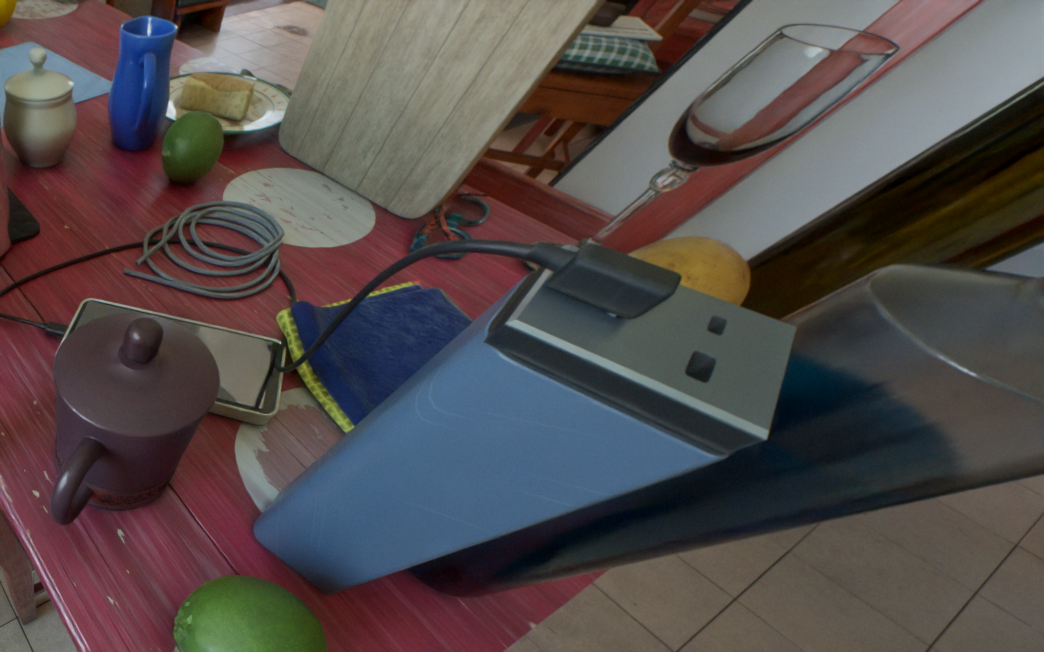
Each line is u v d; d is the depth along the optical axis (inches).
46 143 17.82
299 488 8.30
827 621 36.17
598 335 4.19
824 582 37.81
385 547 7.34
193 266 15.14
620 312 4.25
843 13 21.77
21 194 18.06
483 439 5.15
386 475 6.43
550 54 11.94
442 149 14.77
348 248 15.83
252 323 13.88
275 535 9.43
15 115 17.33
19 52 26.20
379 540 7.34
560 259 4.40
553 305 4.42
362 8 14.97
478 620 9.16
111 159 19.45
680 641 35.55
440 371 5.25
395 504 6.64
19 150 18.43
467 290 14.54
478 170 24.88
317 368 11.84
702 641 35.54
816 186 24.71
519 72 12.55
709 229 28.18
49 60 25.47
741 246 27.62
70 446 8.99
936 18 14.05
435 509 6.20
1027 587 37.32
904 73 21.47
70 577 9.76
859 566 38.47
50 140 17.74
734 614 36.57
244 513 10.49
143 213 17.19
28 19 29.46
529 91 12.68
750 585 37.83
